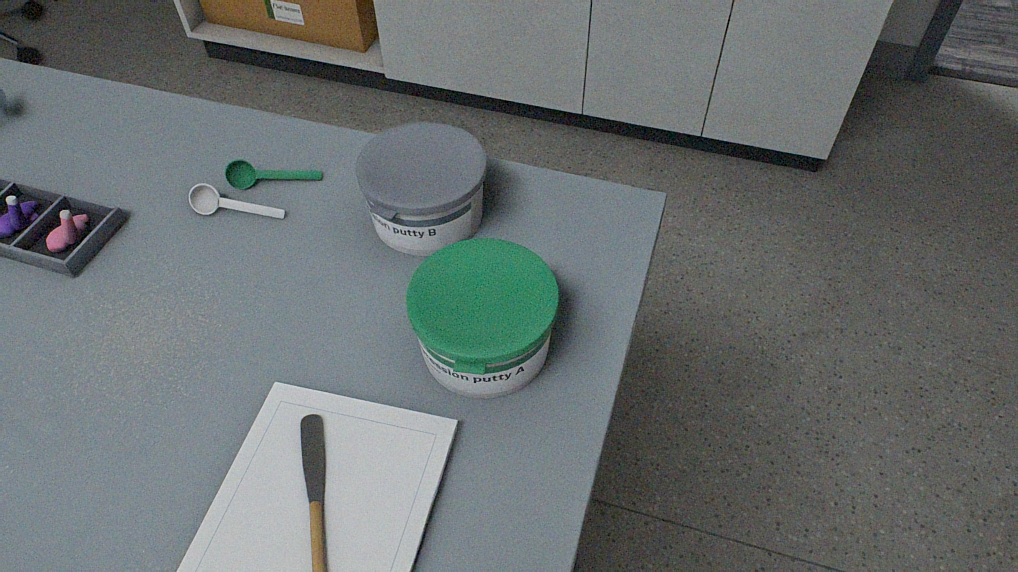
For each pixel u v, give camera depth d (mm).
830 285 1626
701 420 1414
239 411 455
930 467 1349
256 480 416
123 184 587
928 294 1608
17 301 512
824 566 1236
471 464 431
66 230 528
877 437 1388
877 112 2016
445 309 437
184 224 558
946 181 1838
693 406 1434
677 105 1753
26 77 682
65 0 2425
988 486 1325
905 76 2103
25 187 567
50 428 448
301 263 532
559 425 447
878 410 1425
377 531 397
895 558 1244
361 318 500
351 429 436
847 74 1569
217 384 467
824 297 1605
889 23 2019
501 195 576
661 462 1359
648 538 1269
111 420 451
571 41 1712
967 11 2342
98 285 520
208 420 451
